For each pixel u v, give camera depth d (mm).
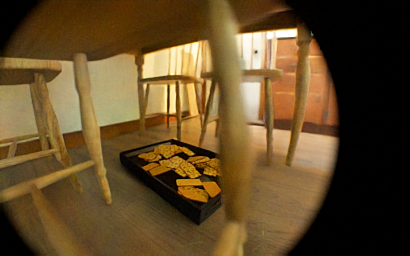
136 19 147
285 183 486
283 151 787
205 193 459
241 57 115
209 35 115
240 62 113
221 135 140
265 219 342
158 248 291
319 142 893
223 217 370
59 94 835
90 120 306
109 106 1130
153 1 114
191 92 1873
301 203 372
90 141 324
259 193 452
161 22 156
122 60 1153
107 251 279
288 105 1153
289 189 448
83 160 747
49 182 263
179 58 1761
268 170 594
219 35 110
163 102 1637
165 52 1546
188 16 142
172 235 325
